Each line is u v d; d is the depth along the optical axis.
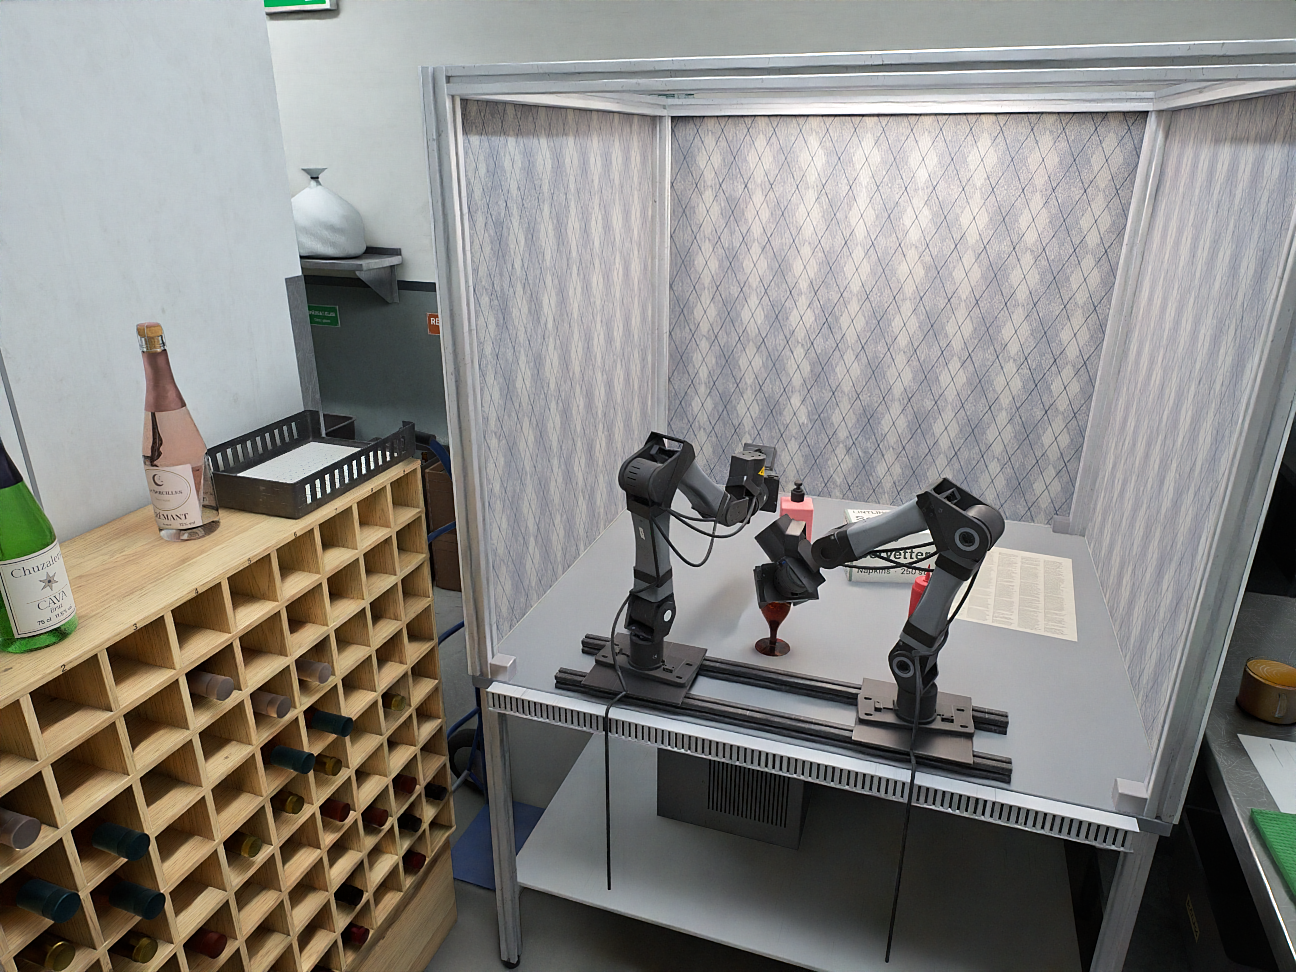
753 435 2.524
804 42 2.763
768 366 2.439
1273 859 1.097
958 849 1.996
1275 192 1.223
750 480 1.719
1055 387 2.211
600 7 2.935
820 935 1.779
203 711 1.241
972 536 1.300
